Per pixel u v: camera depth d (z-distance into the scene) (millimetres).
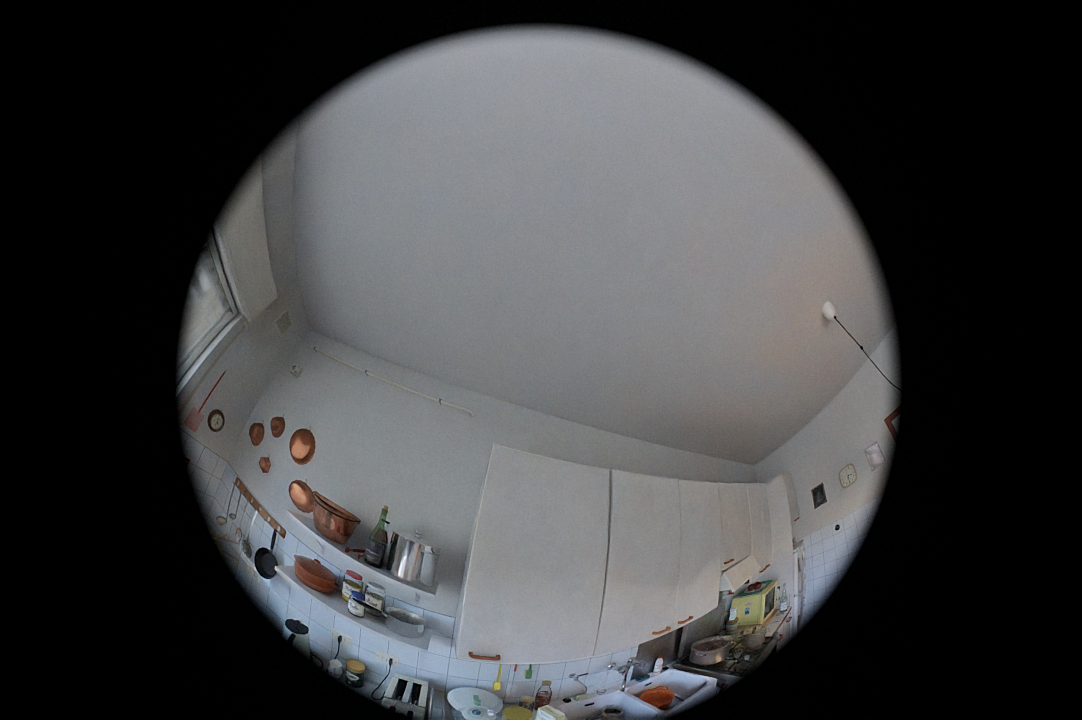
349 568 525
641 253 745
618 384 1272
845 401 705
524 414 1487
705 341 968
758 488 1282
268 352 738
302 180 321
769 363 940
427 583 556
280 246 511
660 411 1397
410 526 841
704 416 1385
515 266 867
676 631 607
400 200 622
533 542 728
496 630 429
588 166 521
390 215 670
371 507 808
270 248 432
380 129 298
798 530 818
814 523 640
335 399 1047
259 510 338
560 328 1064
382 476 937
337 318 1119
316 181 378
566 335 1087
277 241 462
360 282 928
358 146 328
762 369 988
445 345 1216
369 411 1115
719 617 604
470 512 1007
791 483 1193
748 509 1108
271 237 394
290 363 977
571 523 819
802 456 1239
